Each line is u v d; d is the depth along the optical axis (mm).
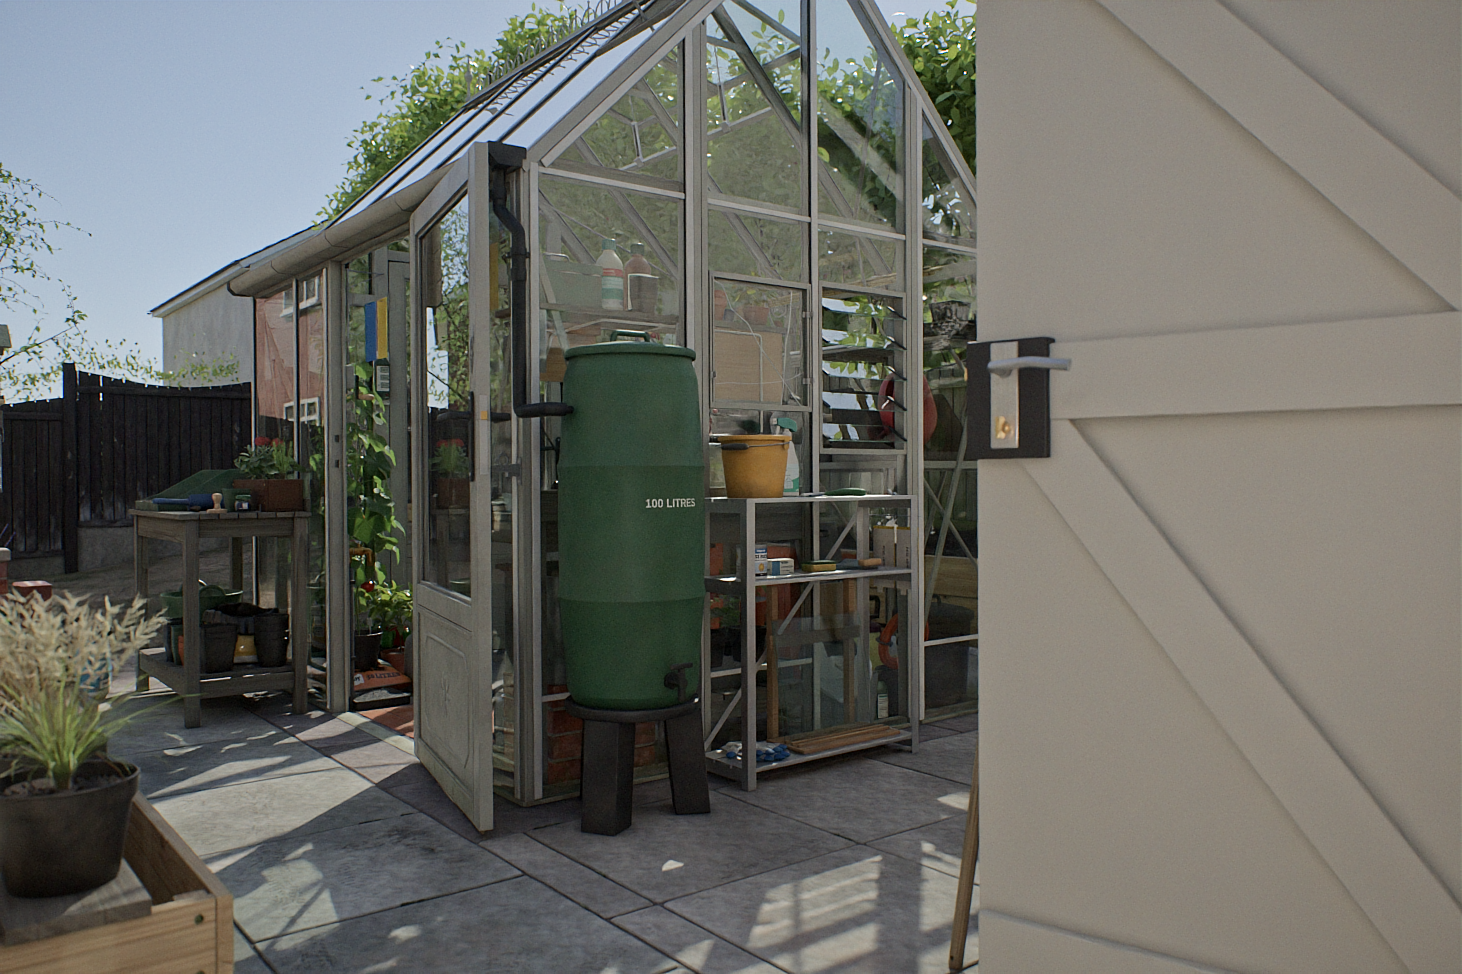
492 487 11924
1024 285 1637
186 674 4012
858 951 2099
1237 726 1441
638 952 2100
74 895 1340
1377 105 1356
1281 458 1426
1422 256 1310
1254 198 1443
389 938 2171
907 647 3971
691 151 3364
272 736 3889
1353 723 1378
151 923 1339
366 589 4851
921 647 4006
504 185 3028
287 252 4345
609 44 3835
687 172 3355
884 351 4645
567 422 2880
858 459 4229
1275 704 1413
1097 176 1569
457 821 2912
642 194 3320
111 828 1371
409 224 3648
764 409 3544
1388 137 1349
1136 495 1540
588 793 2817
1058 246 1605
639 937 2176
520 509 3034
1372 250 1361
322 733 3932
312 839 2770
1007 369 1559
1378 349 1337
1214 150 1472
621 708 2825
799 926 2218
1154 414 1501
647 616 2799
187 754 3640
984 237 1675
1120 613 1555
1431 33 1321
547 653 3220
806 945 2127
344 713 4237
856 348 4575
